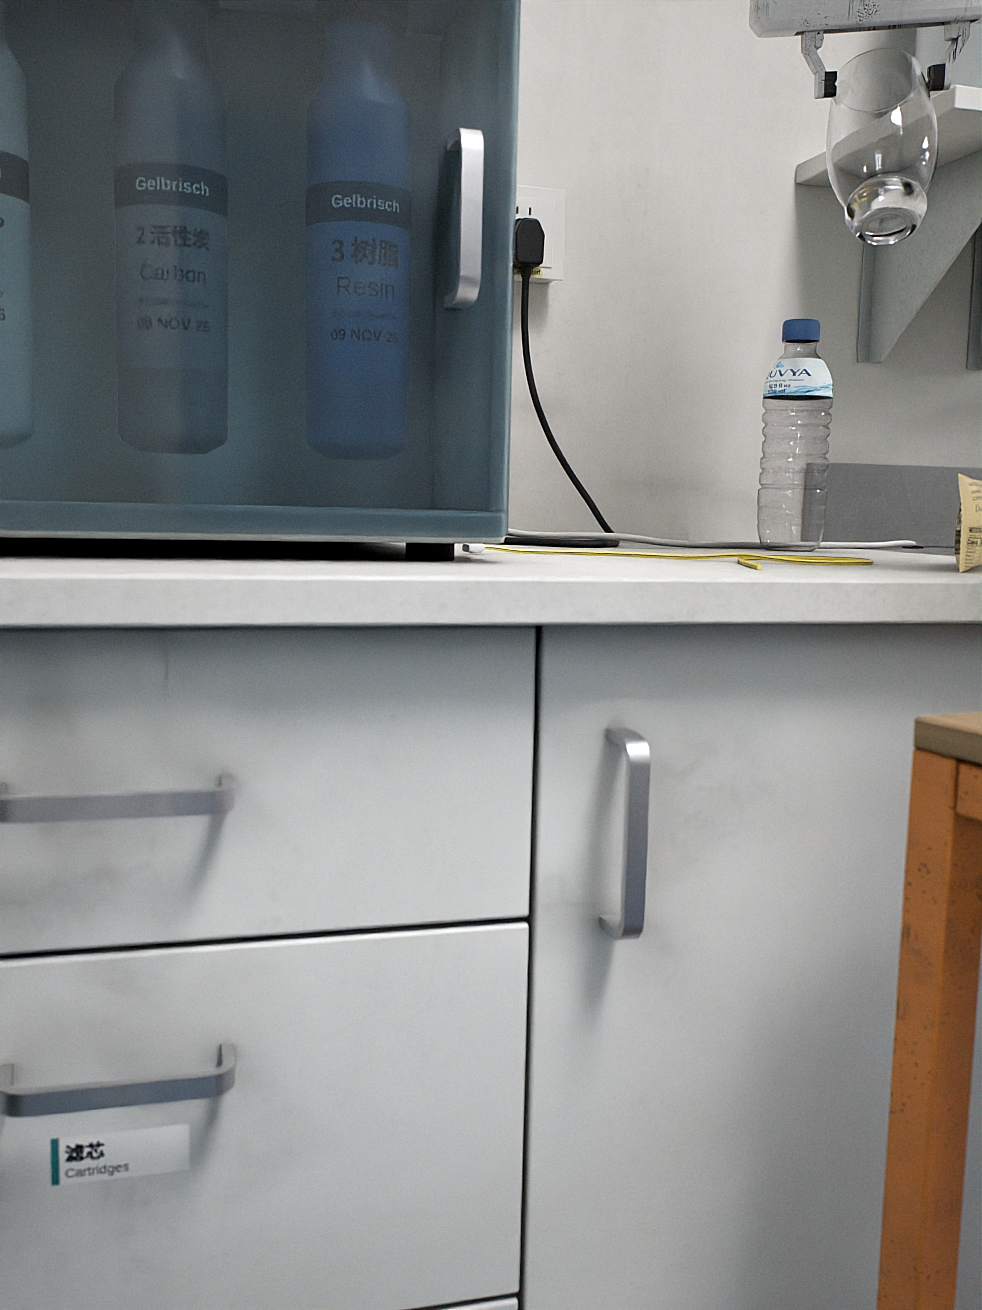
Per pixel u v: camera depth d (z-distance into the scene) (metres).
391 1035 0.693
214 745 0.646
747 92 1.296
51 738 0.624
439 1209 0.714
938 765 0.603
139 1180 0.664
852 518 1.371
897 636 0.749
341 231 0.782
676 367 1.312
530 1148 0.726
